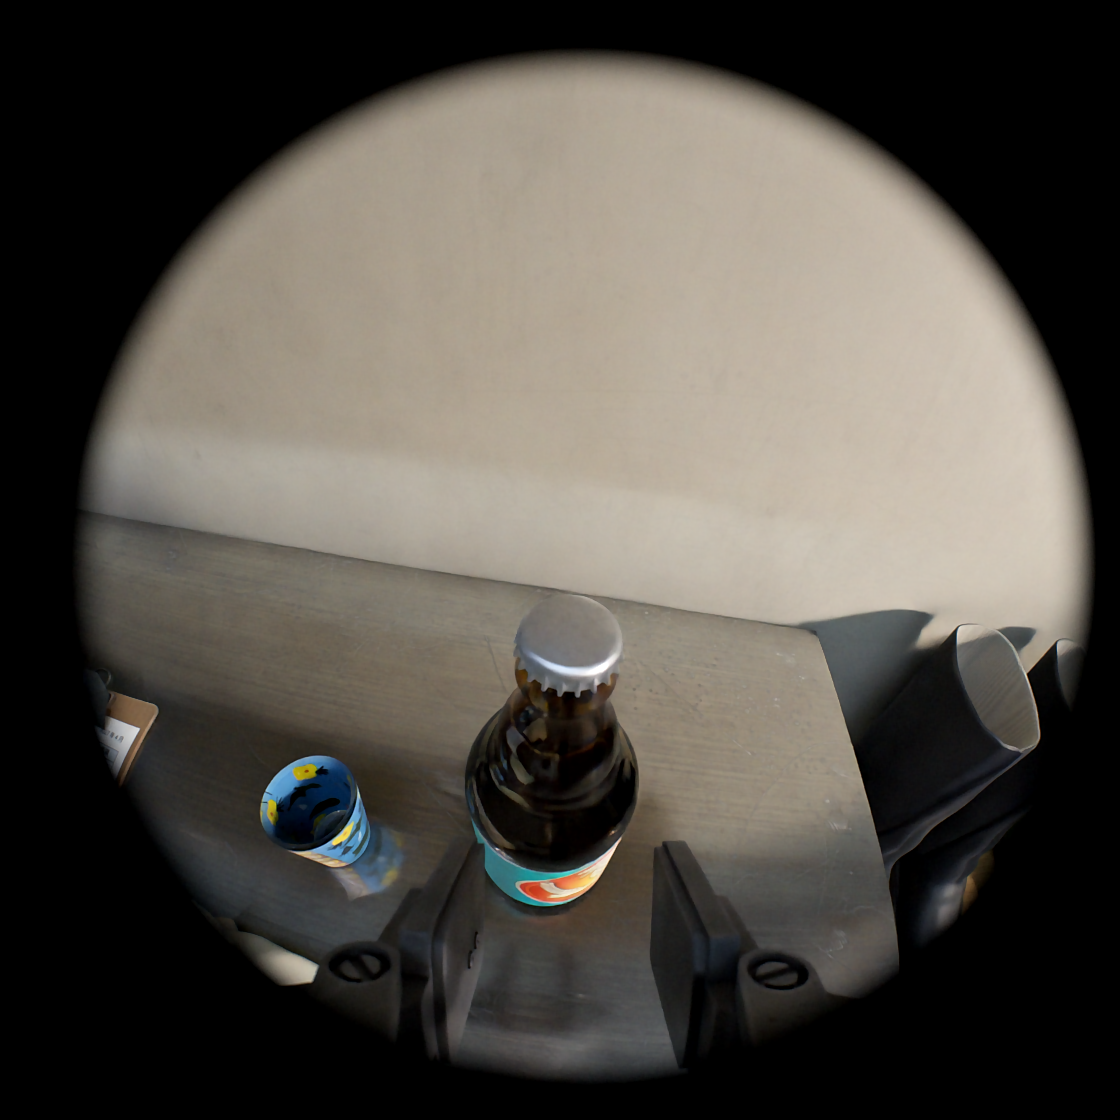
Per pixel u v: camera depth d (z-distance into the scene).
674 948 0.076
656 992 0.205
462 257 0.252
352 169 0.222
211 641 0.333
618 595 0.419
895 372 0.263
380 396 0.317
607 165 0.215
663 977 0.082
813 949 0.222
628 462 0.329
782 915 0.236
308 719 0.298
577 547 0.387
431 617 0.379
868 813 0.286
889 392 0.272
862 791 0.298
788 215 0.219
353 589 0.394
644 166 0.213
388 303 0.274
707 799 0.288
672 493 0.342
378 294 0.270
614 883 0.245
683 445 0.316
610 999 0.201
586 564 0.399
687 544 0.371
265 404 0.329
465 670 0.344
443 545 0.404
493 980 0.203
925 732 0.350
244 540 0.425
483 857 0.098
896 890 0.469
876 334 0.251
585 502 0.356
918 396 0.270
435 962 0.063
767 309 0.252
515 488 0.356
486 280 0.260
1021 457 0.281
